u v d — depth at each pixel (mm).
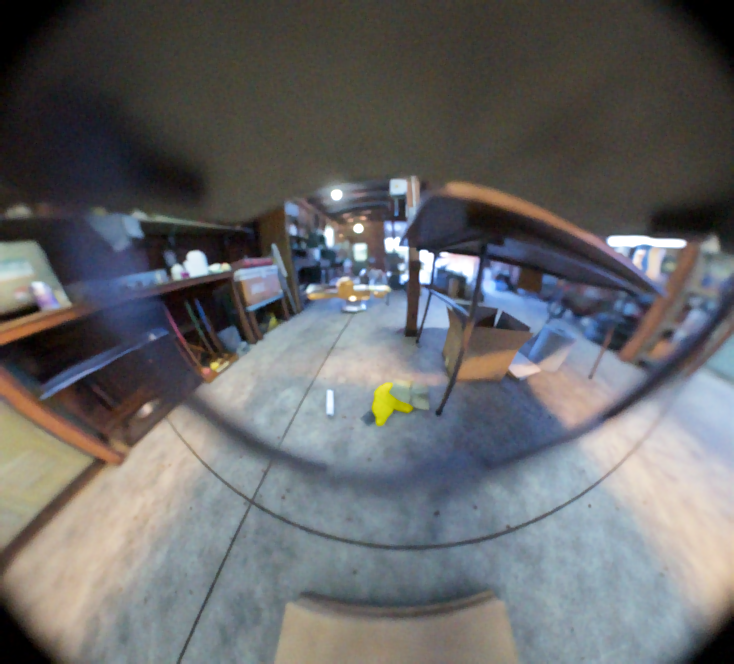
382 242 6400
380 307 1937
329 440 431
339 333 1273
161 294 412
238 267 884
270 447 86
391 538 145
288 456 82
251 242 1354
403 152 70
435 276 3237
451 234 366
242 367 812
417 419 501
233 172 51
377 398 578
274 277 1333
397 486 65
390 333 1222
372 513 207
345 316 1680
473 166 69
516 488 167
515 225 168
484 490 202
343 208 3250
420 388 649
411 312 1051
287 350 1037
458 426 433
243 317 987
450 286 2397
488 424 400
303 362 894
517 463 54
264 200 114
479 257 284
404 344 1048
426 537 135
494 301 2329
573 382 384
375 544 134
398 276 3044
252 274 1009
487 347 522
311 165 79
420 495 240
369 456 376
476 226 199
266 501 194
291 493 235
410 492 253
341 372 803
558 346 458
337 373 796
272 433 421
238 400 542
